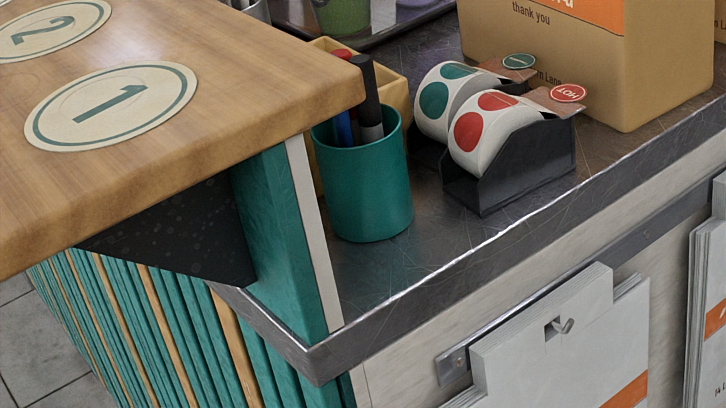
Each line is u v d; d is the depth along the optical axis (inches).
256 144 21.15
